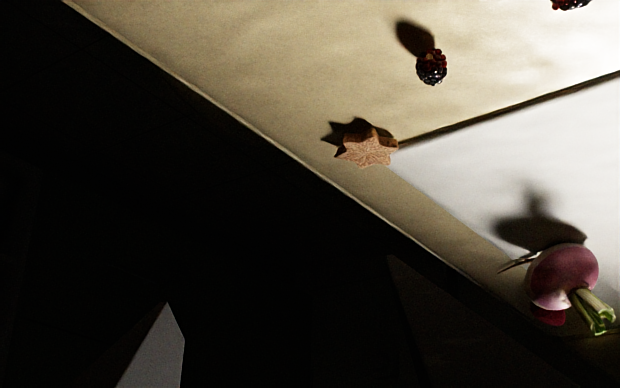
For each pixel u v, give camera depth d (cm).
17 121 193.1
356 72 52.3
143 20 47.9
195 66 52.3
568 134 58.6
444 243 79.7
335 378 262.7
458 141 60.1
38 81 176.4
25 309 178.9
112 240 206.8
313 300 281.3
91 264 198.8
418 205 71.5
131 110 187.0
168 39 49.7
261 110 57.3
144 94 180.4
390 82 53.3
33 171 192.6
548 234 76.3
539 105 55.0
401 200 70.6
